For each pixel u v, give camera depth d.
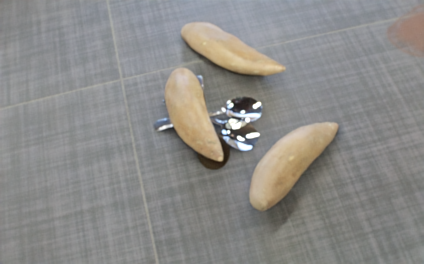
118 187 0.745
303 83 0.824
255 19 0.909
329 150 0.754
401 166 0.730
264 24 0.901
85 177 0.758
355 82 0.818
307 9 0.915
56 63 0.887
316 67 0.840
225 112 0.782
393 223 0.684
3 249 0.703
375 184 0.718
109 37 0.911
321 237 0.682
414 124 0.767
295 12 0.913
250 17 0.913
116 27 0.924
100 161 0.772
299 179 0.732
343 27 0.885
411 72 0.822
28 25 0.946
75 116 0.821
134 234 0.704
